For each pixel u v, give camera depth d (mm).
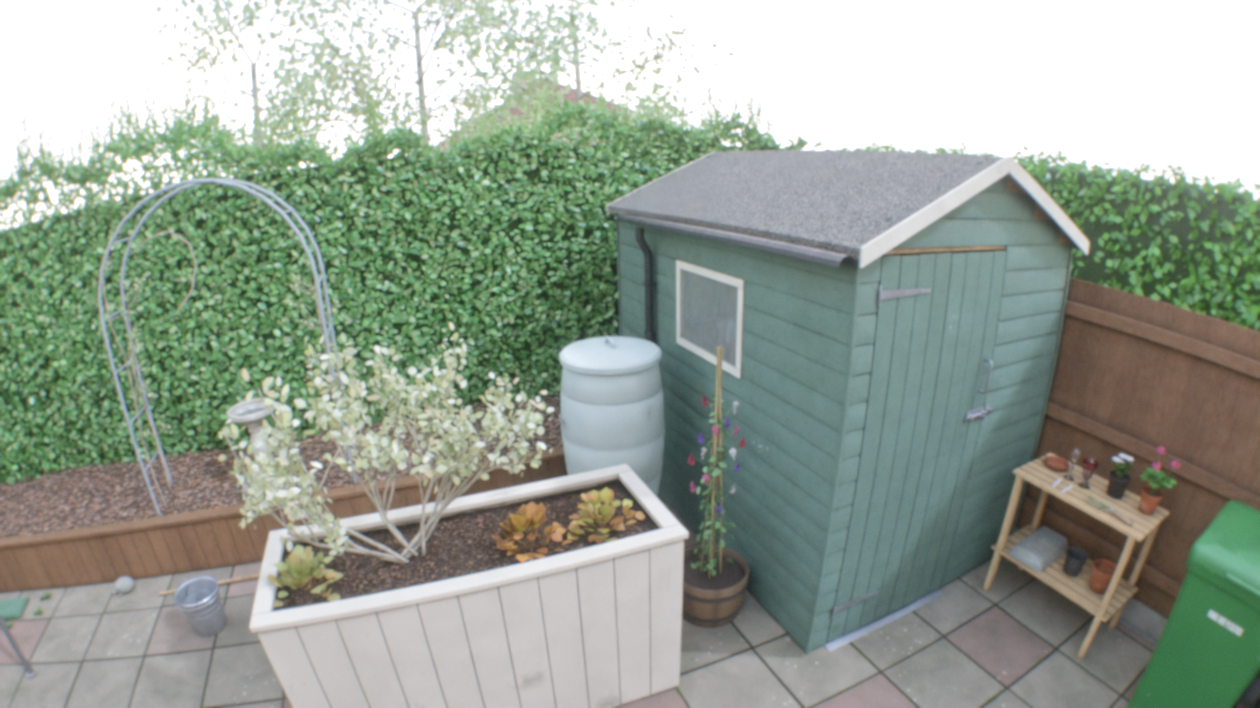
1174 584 2204
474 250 4276
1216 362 1965
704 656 2738
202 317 3550
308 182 3637
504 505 2585
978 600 2911
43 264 2948
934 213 2024
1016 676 2350
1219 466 2001
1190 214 4001
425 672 2000
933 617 2839
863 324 2149
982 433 2716
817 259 2058
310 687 1834
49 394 3273
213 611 2681
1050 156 5642
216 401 3691
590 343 3266
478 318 4414
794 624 2764
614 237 4555
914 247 2142
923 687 2401
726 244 2866
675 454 3822
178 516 3115
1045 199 2293
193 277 3192
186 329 3506
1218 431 2001
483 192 4069
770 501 2844
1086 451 2763
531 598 2072
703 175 3758
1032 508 3109
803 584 2658
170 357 3577
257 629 1681
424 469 1810
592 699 2364
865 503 2481
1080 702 2100
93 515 3017
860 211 2227
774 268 2536
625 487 2699
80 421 3331
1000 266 2397
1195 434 2125
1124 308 2449
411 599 1874
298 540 2243
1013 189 2316
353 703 1922
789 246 2220
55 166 2844
